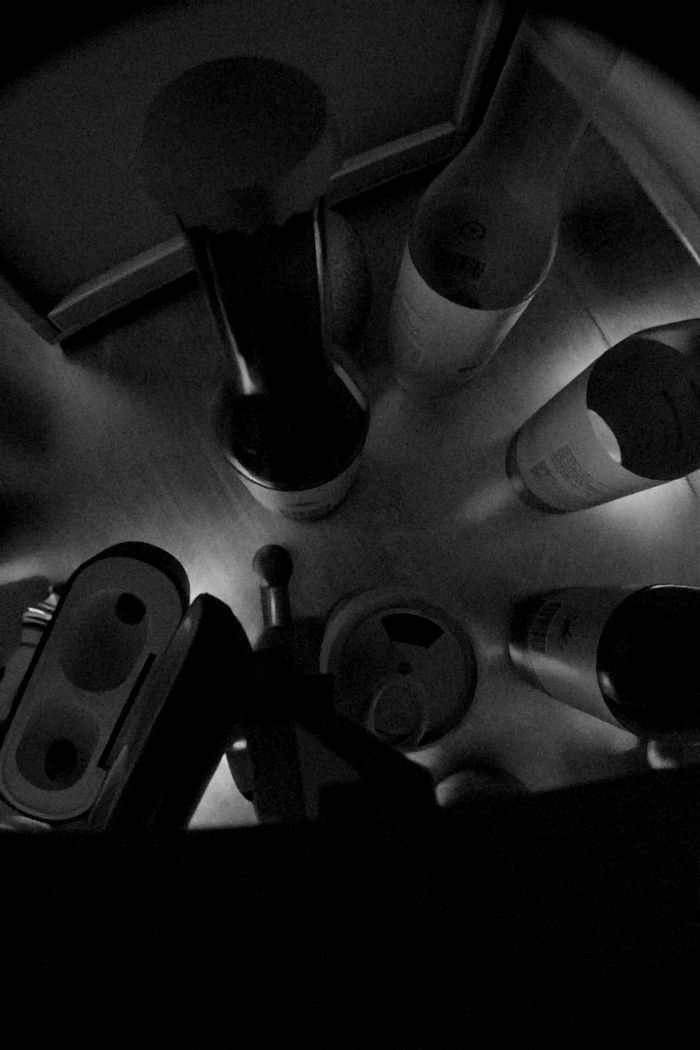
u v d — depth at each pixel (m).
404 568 0.287
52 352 0.297
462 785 0.246
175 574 0.101
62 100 0.166
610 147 0.226
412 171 0.305
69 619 0.095
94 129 0.187
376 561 0.287
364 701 0.151
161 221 0.256
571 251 0.293
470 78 0.249
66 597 0.095
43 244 0.228
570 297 0.309
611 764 0.277
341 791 0.056
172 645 0.098
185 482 0.290
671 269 0.234
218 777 0.272
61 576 0.282
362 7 0.186
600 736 0.279
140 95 0.183
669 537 0.293
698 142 0.204
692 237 0.218
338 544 0.288
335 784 0.058
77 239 0.237
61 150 0.188
